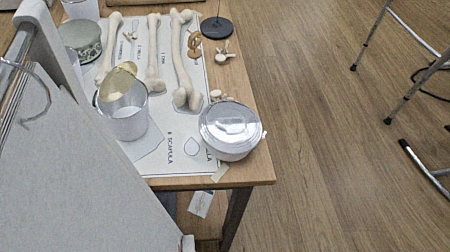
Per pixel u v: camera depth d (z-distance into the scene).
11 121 0.230
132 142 0.770
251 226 1.353
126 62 0.690
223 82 0.896
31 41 0.251
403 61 2.003
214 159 0.727
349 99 1.810
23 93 0.250
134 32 1.080
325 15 2.387
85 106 0.362
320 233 1.314
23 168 0.230
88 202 0.320
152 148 0.756
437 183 1.423
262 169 0.705
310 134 1.661
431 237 1.305
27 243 0.218
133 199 0.455
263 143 0.752
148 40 1.046
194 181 0.694
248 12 2.463
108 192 0.373
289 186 1.469
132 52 1.007
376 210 1.367
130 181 0.456
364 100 1.799
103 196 0.357
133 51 1.010
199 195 1.244
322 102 1.806
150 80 0.850
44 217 0.243
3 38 2.387
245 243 1.306
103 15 1.163
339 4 2.482
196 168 0.714
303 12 2.427
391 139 1.610
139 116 0.706
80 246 0.287
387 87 1.857
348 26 2.282
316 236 1.306
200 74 0.922
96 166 0.354
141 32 1.078
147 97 0.721
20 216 0.216
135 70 0.738
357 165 1.520
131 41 1.046
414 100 1.779
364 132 1.649
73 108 0.325
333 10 2.428
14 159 0.222
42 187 0.249
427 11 2.363
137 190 0.480
